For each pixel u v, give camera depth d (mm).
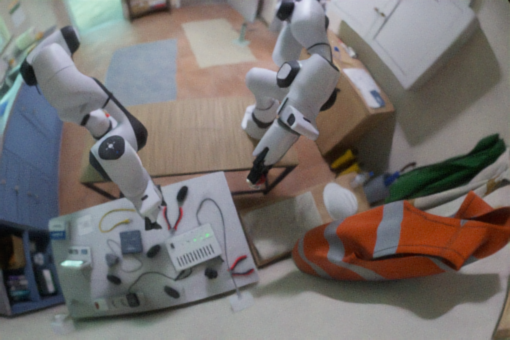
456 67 582
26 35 679
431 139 1000
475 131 601
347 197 1124
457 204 256
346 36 1414
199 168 933
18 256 607
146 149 920
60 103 302
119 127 438
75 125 1583
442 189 598
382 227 300
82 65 1868
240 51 2263
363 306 286
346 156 1583
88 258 623
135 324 520
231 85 2021
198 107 1047
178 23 2372
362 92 1188
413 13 587
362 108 1204
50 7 1084
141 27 2262
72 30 284
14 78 776
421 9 512
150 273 679
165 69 1980
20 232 724
